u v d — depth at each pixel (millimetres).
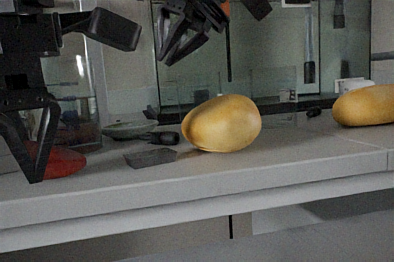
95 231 309
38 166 283
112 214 310
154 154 335
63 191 272
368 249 259
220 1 472
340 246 267
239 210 340
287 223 691
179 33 461
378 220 307
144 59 943
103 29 295
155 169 320
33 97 255
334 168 322
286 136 438
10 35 272
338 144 371
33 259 952
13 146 262
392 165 337
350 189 368
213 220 1065
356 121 446
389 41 1120
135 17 921
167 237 1037
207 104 383
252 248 273
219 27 530
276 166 307
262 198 344
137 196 281
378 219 309
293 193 352
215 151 346
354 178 367
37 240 298
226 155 357
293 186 351
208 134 328
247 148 383
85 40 623
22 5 276
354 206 619
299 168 313
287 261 251
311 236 286
